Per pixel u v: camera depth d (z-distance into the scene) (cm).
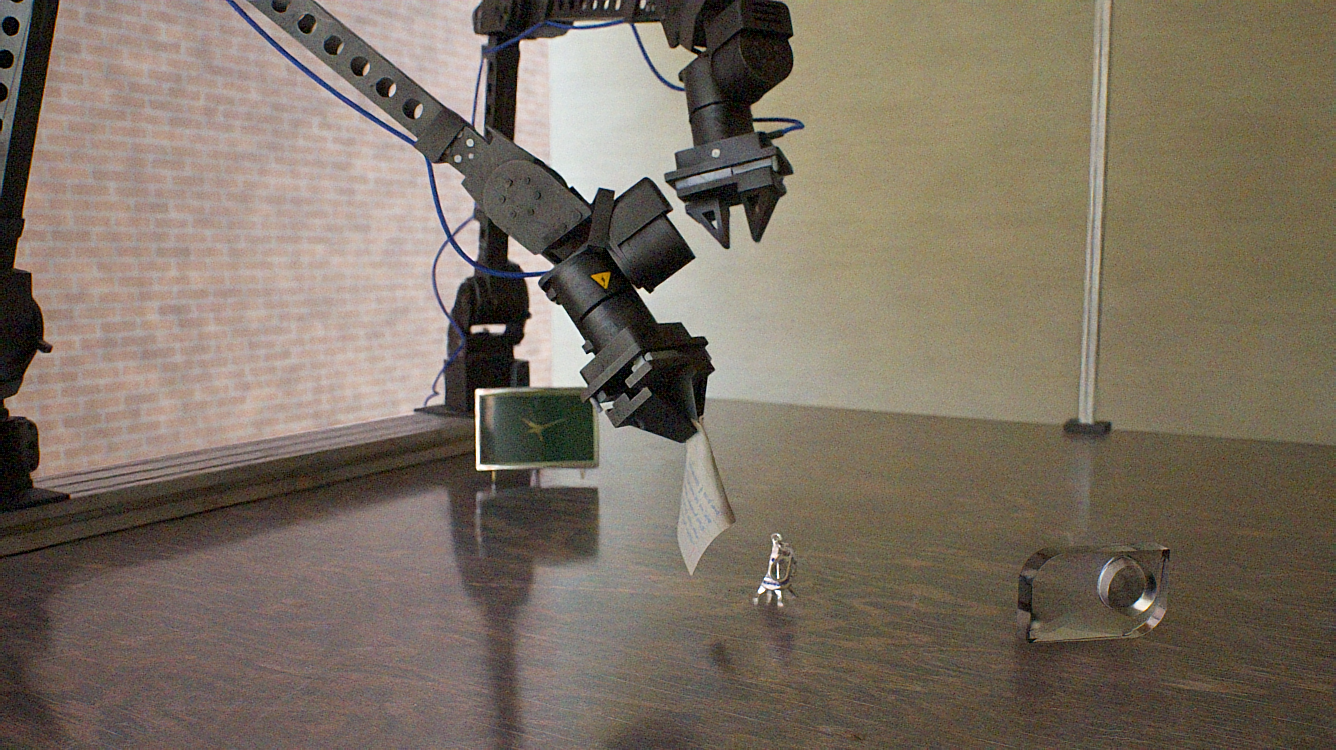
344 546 98.4
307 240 626.4
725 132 98.0
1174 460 141.0
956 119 311.8
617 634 75.7
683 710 63.0
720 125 98.1
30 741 58.4
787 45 95.8
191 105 557.0
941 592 85.3
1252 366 279.9
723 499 83.6
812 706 63.6
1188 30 279.8
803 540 101.0
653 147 362.7
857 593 85.1
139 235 536.8
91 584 86.6
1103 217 161.9
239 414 593.6
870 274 329.2
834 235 333.8
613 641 74.4
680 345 86.5
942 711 62.9
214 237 573.5
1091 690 65.9
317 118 627.2
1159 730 60.3
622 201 86.1
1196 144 281.4
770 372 349.1
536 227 86.3
